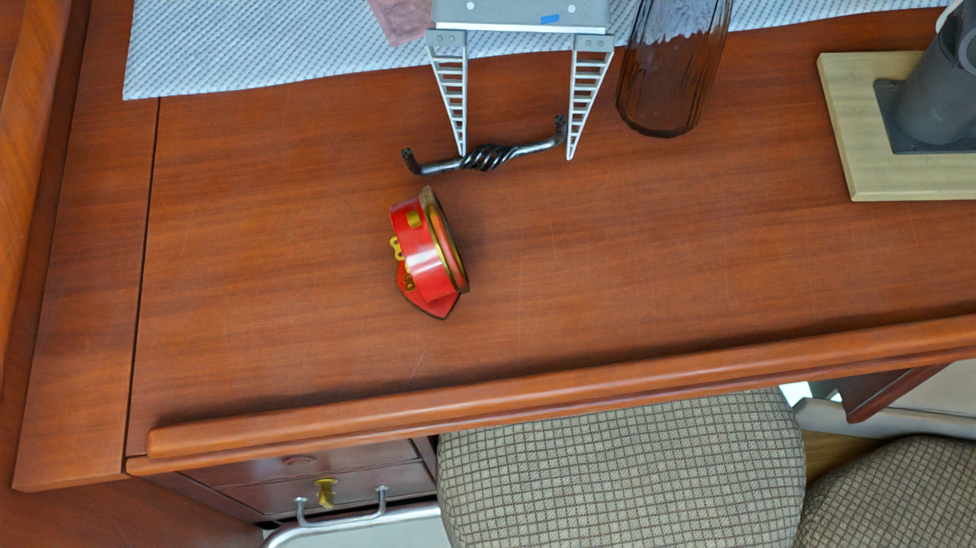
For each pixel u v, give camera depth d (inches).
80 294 23.46
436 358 22.14
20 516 21.12
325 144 25.86
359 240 24.06
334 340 22.50
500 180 24.96
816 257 23.30
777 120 25.76
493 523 26.77
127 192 25.18
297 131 26.15
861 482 33.76
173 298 23.30
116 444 21.23
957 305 22.42
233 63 27.57
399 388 21.75
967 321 21.18
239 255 23.94
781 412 28.59
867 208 24.05
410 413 20.49
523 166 25.20
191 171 25.50
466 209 24.48
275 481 31.53
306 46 27.85
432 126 26.08
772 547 26.40
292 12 28.67
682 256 23.45
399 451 29.84
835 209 24.07
